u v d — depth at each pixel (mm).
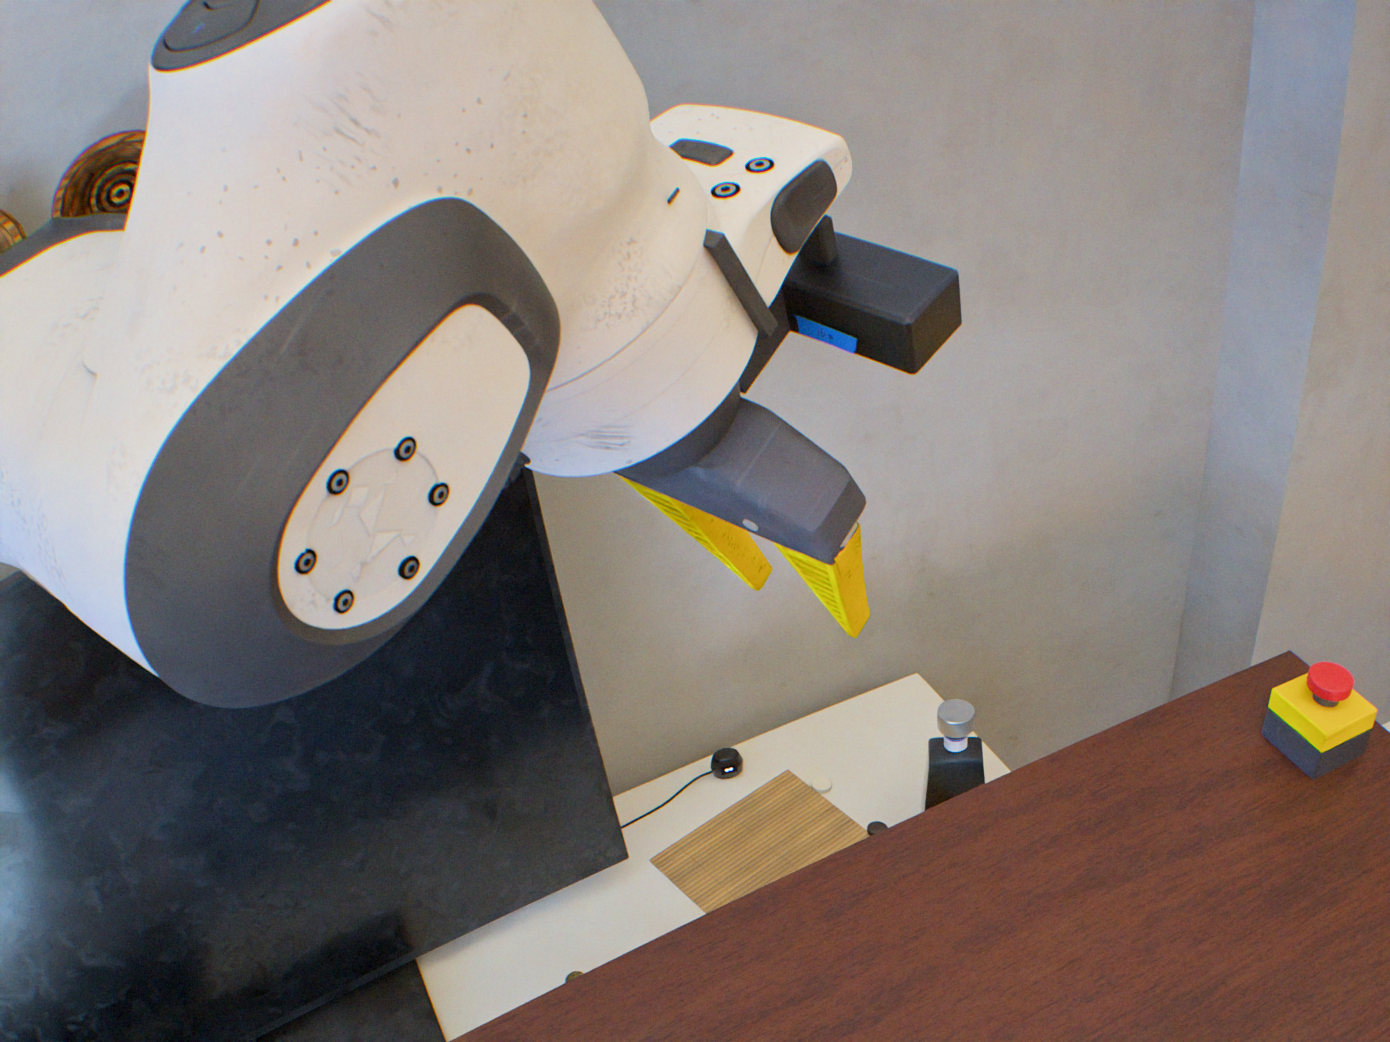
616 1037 844
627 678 1369
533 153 187
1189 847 949
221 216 151
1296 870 934
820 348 1178
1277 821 966
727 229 266
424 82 156
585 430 279
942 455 1373
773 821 1411
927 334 336
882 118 994
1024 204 1152
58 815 861
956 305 340
